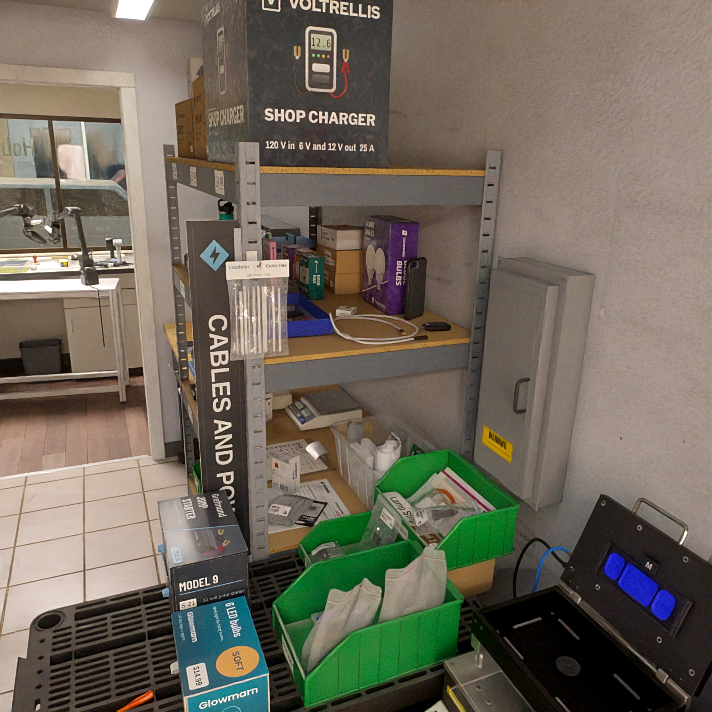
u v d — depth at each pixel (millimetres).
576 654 1009
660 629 948
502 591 1580
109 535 3002
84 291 4232
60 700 1075
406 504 1475
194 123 1861
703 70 932
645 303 1075
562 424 1258
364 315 1687
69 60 2969
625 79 1066
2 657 2270
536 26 1256
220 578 1146
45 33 2900
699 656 890
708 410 983
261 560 1458
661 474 1080
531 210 1327
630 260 1096
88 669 1150
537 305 1187
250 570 1422
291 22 1144
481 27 1423
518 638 1039
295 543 1496
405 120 1799
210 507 1287
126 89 3087
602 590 1048
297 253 1947
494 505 1413
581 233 1199
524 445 1271
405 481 1557
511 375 1286
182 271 2246
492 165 1393
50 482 3459
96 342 4872
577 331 1197
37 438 3975
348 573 1283
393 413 2080
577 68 1165
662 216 1025
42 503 3255
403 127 1815
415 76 1721
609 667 985
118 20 3000
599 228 1155
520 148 1340
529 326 1216
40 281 4440
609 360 1165
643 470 1116
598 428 1209
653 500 1102
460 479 1535
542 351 1198
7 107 5841
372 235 1758
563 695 931
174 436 3755
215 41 1345
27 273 4505
